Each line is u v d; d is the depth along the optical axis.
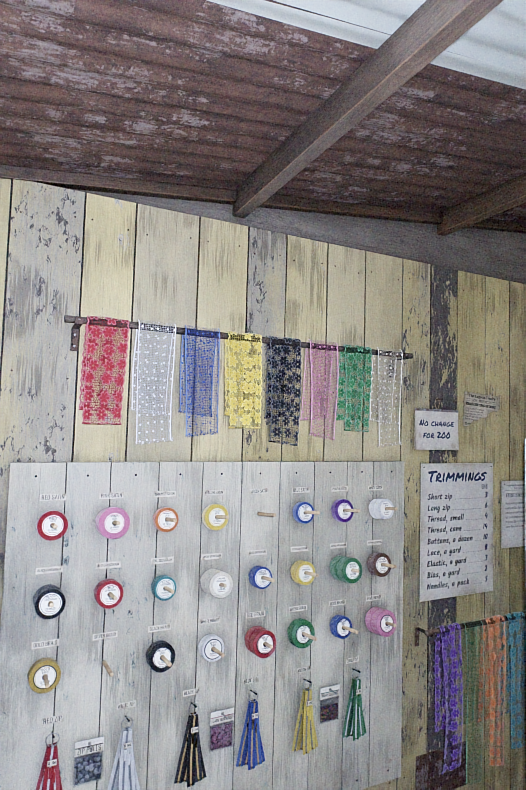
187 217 1.802
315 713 1.905
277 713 1.840
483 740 2.283
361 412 2.080
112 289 1.681
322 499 1.958
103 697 1.593
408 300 2.208
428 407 2.230
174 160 1.647
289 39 1.130
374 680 2.023
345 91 1.278
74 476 1.585
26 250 1.575
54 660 1.521
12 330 1.549
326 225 2.082
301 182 1.915
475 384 2.357
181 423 1.761
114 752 1.599
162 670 1.628
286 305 1.955
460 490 2.278
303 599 1.905
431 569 2.188
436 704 2.092
